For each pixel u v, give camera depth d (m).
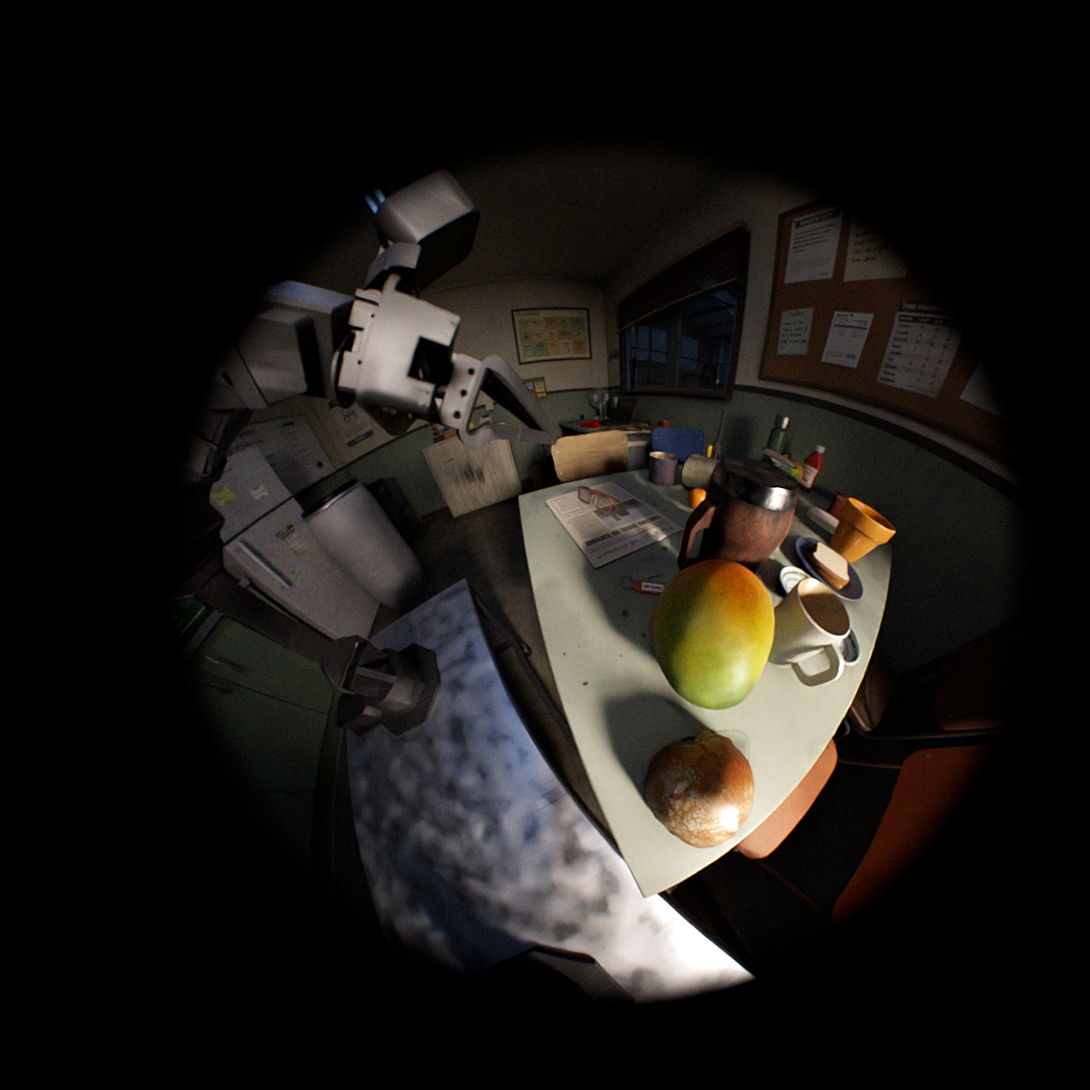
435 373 0.057
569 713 0.179
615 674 0.209
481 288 0.748
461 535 1.750
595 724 0.171
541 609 0.275
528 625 1.054
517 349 1.311
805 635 0.138
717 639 0.127
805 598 0.180
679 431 0.947
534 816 0.161
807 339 0.313
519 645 0.790
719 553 0.254
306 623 0.484
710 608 0.140
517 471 2.134
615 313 1.166
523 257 0.559
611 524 0.405
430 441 1.569
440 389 0.062
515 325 1.128
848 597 0.214
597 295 1.104
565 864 0.111
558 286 0.951
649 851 0.078
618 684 0.200
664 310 0.768
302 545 0.493
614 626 0.252
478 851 0.108
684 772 0.101
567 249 0.547
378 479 1.477
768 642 0.126
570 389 1.825
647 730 0.163
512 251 0.475
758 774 0.109
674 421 1.310
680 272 0.481
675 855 0.072
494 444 1.656
